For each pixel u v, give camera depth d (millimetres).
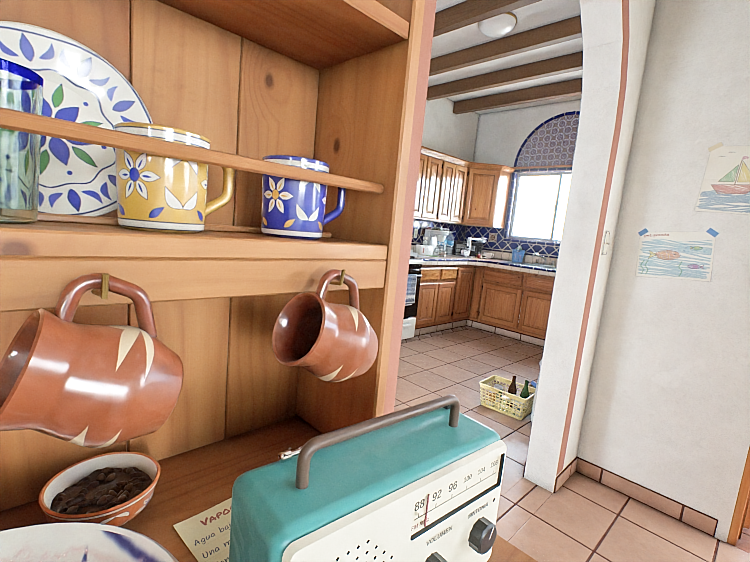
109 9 427
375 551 294
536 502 1865
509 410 2731
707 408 1748
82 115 417
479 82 4358
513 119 5425
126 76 447
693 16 1741
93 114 424
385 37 493
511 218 5536
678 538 1713
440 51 3884
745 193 1639
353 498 289
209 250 361
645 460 1920
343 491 294
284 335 435
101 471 467
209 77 509
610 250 1967
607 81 1698
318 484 299
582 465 2119
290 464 321
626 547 1635
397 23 476
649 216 1879
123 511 401
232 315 585
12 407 228
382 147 531
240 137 550
